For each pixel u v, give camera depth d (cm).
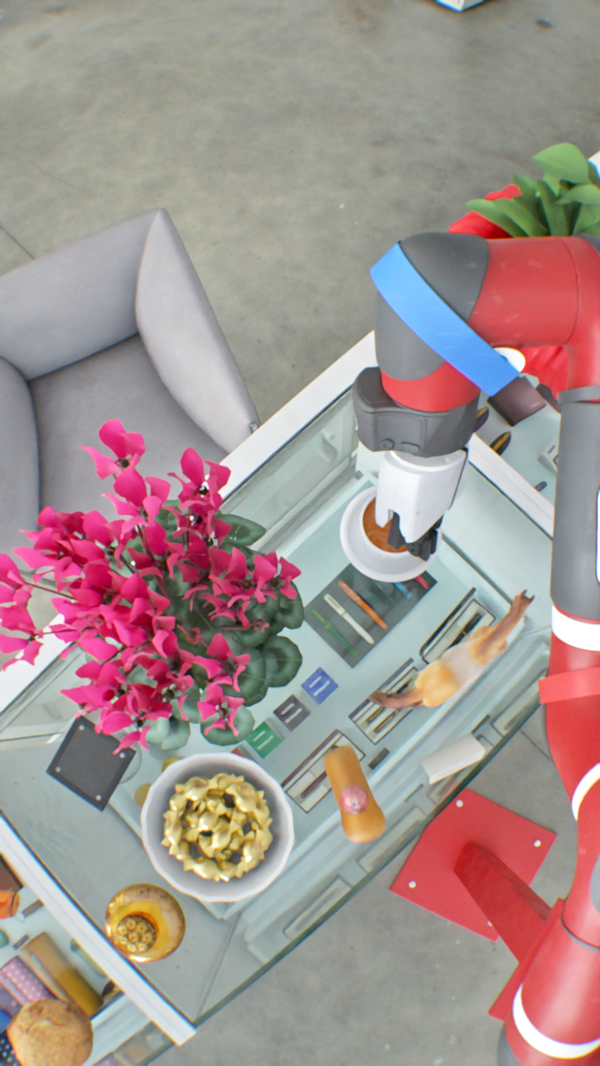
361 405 46.9
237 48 250.4
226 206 219.4
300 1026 146.9
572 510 45.1
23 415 134.8
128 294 137.6
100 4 273.1
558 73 240.7
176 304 124.6
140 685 48.0
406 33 250.6
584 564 45.3
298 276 208.7
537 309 37.7
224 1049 145.4
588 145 225.7
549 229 76.5
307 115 233.0
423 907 155.3
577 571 46.0
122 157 230.7
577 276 36.8
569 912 41.2
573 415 43.2
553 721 51.3
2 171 234.0
